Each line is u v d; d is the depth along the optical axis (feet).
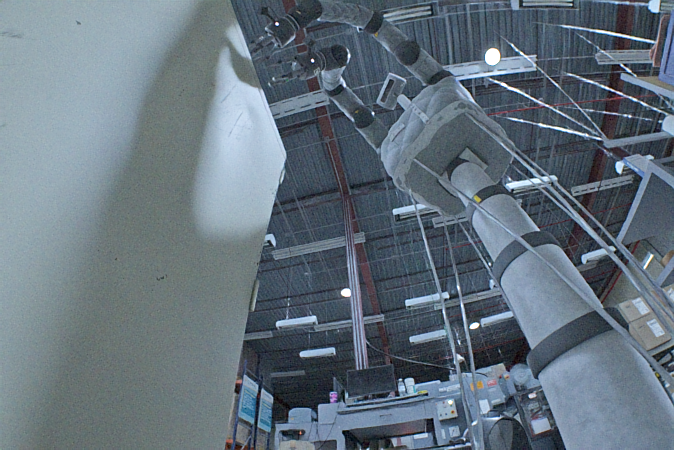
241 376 30.231
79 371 0.467
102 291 0.592
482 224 1.949
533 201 24.286
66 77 0.533
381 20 3.120
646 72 15.388
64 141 0.533
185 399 0.770
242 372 29.953
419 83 17.852
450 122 2.368
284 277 29.737
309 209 24.197
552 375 1.071
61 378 0.419
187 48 1.176
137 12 0.813
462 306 1.846
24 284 0.395
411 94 18.242
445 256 28.329
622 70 14.727
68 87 0.542
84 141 0.596
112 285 0.628
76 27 0.549
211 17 1.475
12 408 0.301
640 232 3.181
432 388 12.453
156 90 0.927
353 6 2.864
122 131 0.743
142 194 0.806
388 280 30.529
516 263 1.525
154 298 0.772
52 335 0.430
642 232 3.184
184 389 0.782
